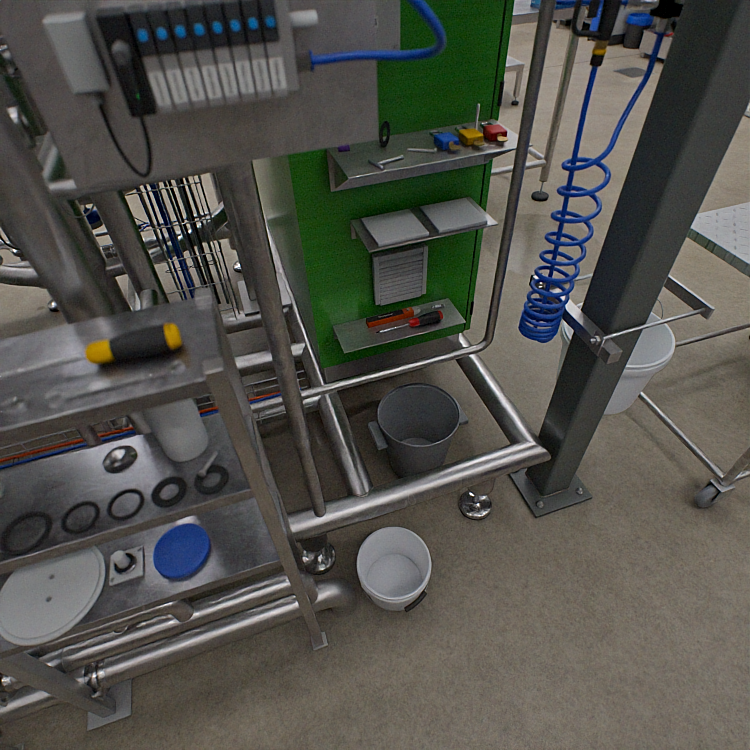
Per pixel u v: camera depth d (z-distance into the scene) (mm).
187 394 544
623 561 1378
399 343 1524
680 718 1121
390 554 1411
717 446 1636
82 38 487
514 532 1449
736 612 1274
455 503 1523
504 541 1431
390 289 1337
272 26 502
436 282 1403
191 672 1222
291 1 547
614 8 697
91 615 818
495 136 1019
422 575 1347
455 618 1288
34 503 698
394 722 1135
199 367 550
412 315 1398
